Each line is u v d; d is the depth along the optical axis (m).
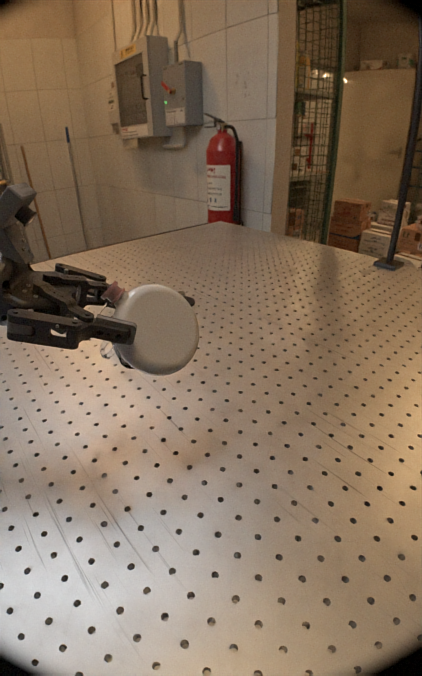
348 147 4.790
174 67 1.515
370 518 0.291
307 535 0.283
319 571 0.255
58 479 0.340
